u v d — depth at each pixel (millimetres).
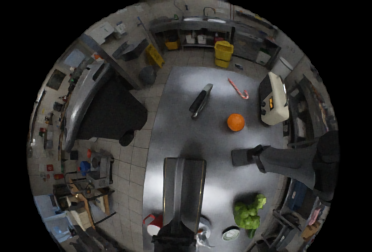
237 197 369
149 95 1468
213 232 375
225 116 393
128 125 1130
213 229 376
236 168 377
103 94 541
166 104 440
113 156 1543
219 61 1150
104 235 1651
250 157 329
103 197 1326
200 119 411
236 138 382
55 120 838
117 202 1507
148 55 1094
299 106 688
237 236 329
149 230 320
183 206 245
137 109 1123
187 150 415
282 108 206
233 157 372
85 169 1257
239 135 380
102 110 644
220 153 392
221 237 365
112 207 1535
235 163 374
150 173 438
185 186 247
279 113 221
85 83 325
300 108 674
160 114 443
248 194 360
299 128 736
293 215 703
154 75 1375
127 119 1041
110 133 930
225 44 822
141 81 1404
